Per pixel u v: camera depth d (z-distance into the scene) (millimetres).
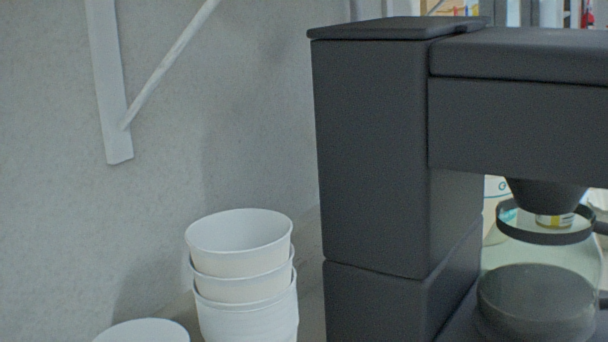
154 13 506
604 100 396
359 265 567
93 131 463
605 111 398
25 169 409
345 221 560
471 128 462
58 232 441
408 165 504
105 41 450
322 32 512
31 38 400
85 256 468
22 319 415
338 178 549
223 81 603
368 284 567
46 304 435
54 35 417
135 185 511
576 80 405
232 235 523
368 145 520
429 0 1077
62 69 428
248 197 665
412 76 477
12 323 407
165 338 409
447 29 497
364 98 509
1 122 386
